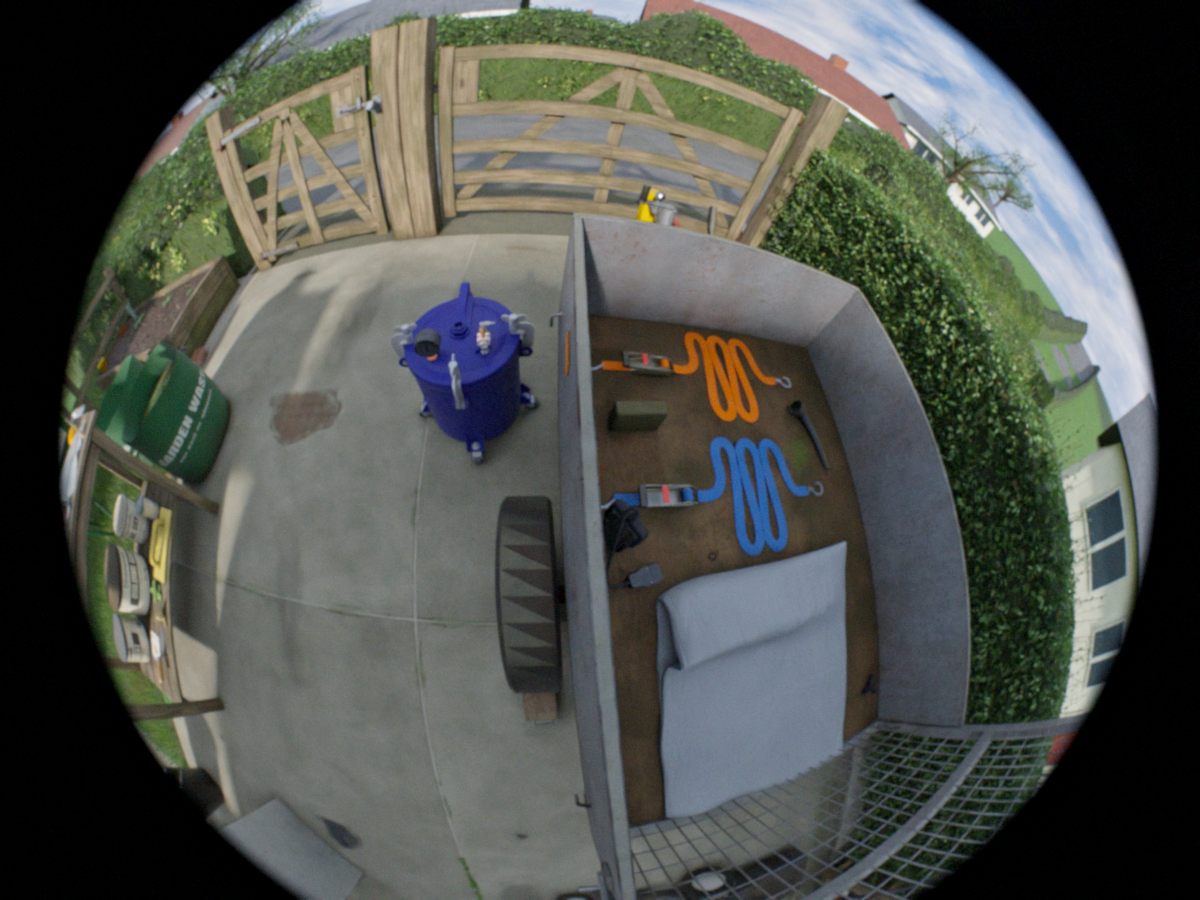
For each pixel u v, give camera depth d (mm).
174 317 684
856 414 825
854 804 665
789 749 501
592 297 814
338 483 926
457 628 849
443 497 996
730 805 426
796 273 731
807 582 622
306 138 634
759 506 740
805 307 848
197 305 788
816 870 450
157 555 376
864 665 617
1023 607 376
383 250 1397
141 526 347
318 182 903
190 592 535
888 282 951
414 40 436
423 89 697
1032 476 418
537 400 1156
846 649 627
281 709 532
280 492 850
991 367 578
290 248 1164
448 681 774
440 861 416
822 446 861
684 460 752
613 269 734
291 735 498
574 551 443
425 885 311
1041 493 392
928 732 360
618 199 1958
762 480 769
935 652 456
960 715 300
